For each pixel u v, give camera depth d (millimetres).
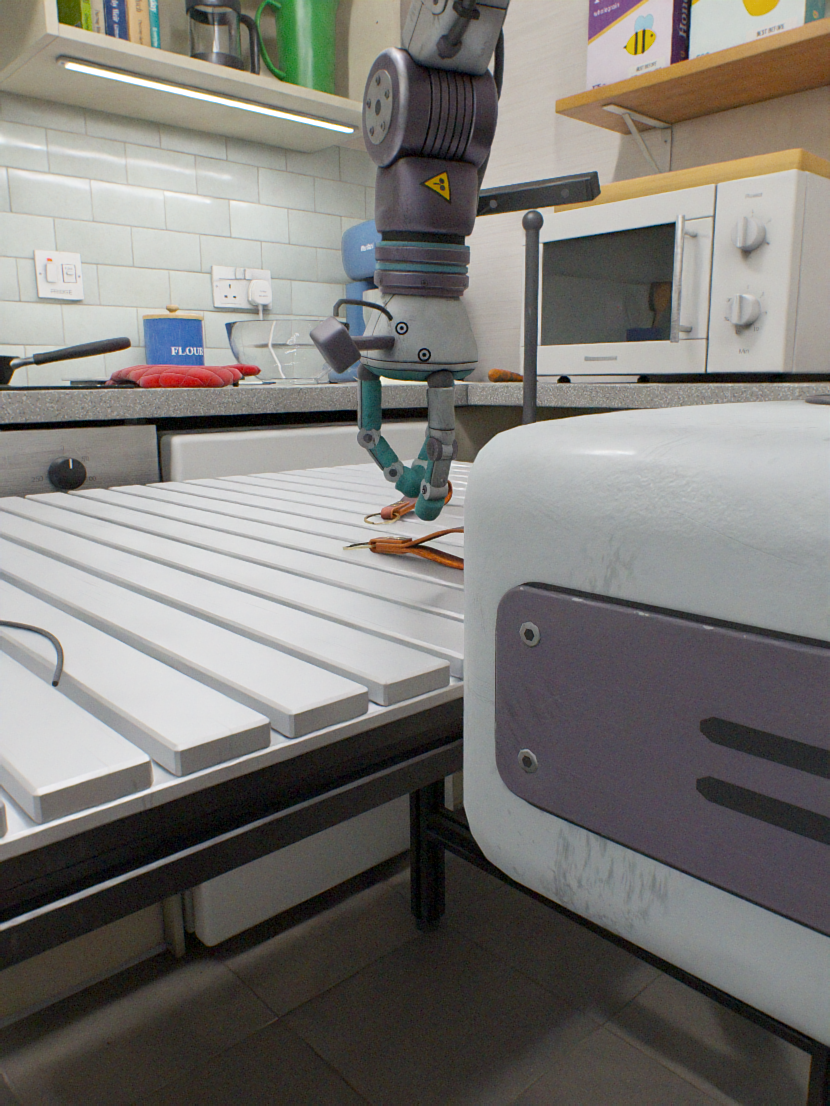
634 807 117
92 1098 1117
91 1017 1260
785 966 106
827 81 1353
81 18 1357
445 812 1403
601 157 1699
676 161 1584
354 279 1933
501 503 129
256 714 321
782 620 100
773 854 103
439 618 448
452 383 528
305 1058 1180
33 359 1365
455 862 1656
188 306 1817
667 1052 1184
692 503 107
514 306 1917
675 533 108
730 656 104
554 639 123
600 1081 1137
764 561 100
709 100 1443
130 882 300
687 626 107
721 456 108
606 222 1293
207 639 415
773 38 1218
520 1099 1110
